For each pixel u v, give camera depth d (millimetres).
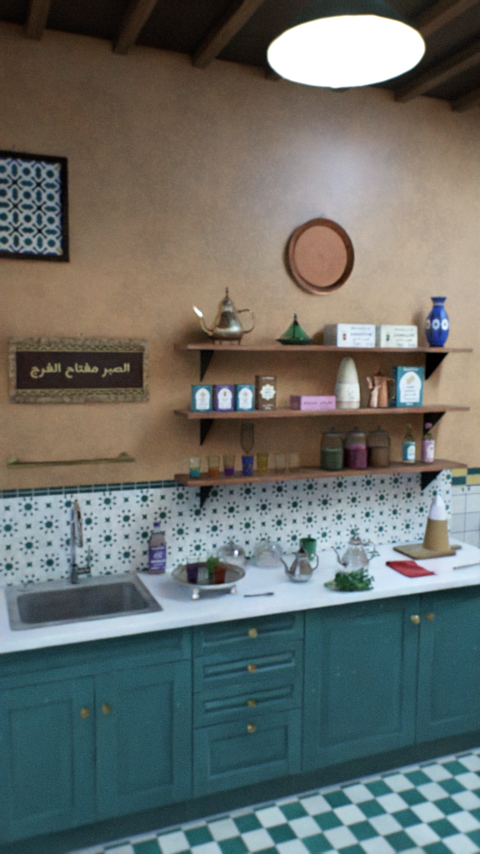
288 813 2740
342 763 2911
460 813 2750
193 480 2841
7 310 2674
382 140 3209
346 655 2785
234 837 2602
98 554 2902
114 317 2831
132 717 2467
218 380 3030
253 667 2593
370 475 3368
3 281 2658
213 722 2590
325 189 3127
